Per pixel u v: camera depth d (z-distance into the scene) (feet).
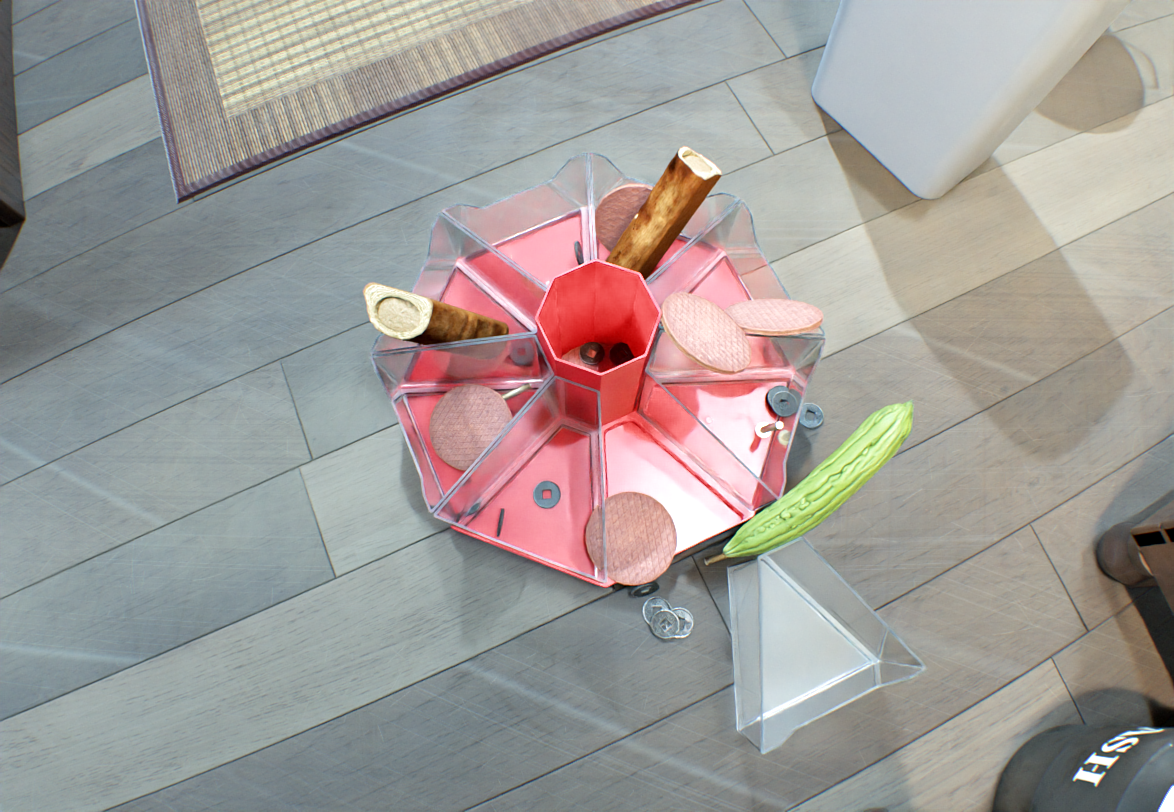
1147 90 2.742
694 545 2.187
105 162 2.735
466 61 2.800
